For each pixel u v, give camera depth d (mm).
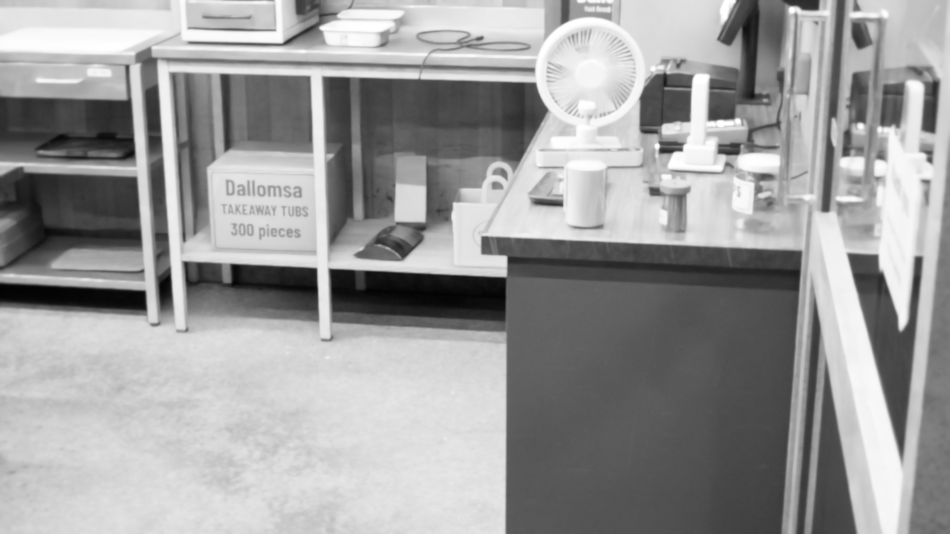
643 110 3007
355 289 4870
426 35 4356
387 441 3726
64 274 4564
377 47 4154
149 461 3613
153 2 4674
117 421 3842
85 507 3380
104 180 4916
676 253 2298
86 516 3338
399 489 3470
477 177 4685
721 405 2386
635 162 2747
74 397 3993
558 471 2470
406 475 3541
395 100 4647
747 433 2394
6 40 4475
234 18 4117
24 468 3574
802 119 3030
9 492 3451
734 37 3165
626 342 2379
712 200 2531
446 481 3510
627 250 2310
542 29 4464
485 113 4613
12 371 4172
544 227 2376
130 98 4820
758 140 2965
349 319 4583
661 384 2391
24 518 3327
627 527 2481
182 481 3509
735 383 2370
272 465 3593
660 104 2996
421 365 4217
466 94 4628
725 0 3472
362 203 4721
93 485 3487
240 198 4358
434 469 3572
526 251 2337
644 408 2409
